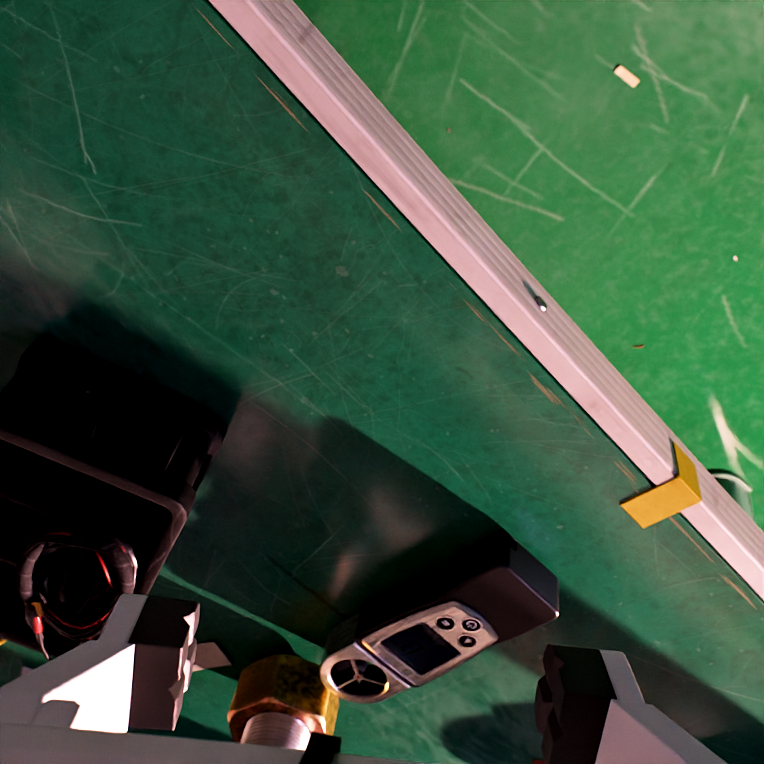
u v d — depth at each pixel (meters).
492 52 1.098
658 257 1.221
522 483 0.422
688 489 0.411
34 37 0.333
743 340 1.276
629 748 0.167
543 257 1.242
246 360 0.402
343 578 0.474
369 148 0.339
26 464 0.404
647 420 0.415
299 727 0.486
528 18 1.072
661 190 1.169
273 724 0.480
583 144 1.147
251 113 0.337
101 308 0.396
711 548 0.430
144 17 0.323
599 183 1.173
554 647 0.183
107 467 0.367
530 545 0.444
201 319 0.393
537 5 1.063
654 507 0.419
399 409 0.407
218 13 0.320
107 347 0.408
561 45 1.084
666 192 1.169
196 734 0.569
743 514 0.452
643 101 1.109
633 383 1.339
